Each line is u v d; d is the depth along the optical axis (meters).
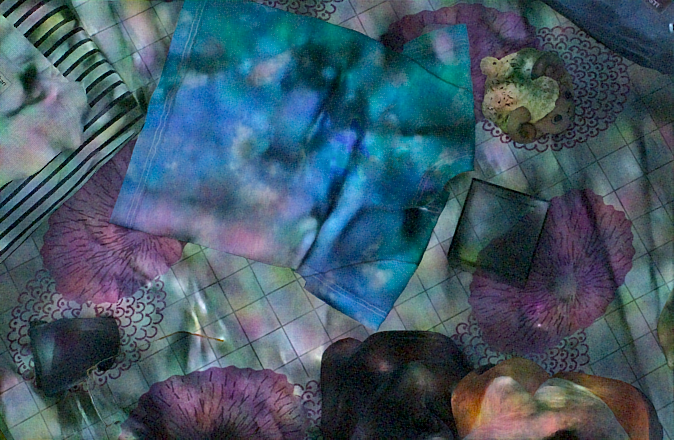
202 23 1.659
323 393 1.592
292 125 1.642
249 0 1.664
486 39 1.660
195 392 1.612
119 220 1.632
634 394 1.564
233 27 1.659
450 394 1.576
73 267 1.628
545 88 1.574
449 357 1.587
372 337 1.582
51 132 1.606
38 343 1.581
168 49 1.658
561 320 1.622
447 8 1.665
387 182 1.616
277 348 1.618
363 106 1.635
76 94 1.614
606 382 1.571
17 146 1.604
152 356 1.616
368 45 1.655
